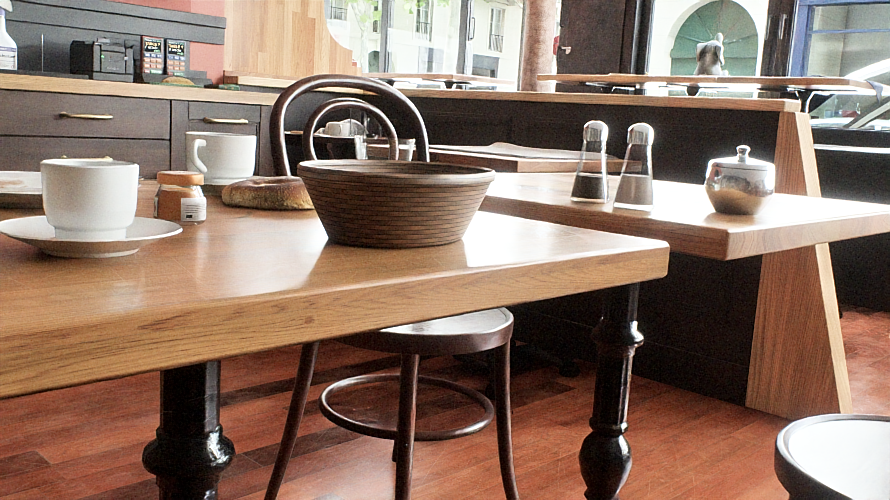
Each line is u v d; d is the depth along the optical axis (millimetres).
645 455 2221
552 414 2491
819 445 1117
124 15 3101
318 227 758
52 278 483
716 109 2676
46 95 2427
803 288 2518
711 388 2737
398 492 1558
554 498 1934
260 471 1981
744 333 2662
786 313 2559
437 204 660
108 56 2804
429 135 3587
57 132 2464
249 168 987
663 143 2815
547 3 5195
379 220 646
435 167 814
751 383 2652
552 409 2534
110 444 2082
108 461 1984
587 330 3064
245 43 3508
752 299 2636
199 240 647
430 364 2917
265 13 3555
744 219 1005
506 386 1740
